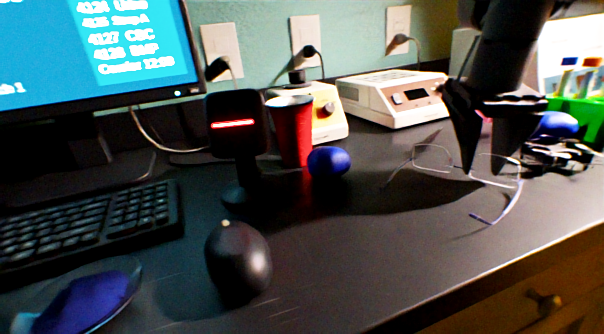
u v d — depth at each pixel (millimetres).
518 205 324
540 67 581
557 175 373
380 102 607
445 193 363
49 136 617
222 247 255
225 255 247
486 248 270
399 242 290
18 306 268
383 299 231
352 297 236
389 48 839
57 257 308
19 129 595
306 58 763
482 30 326
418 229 305
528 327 394
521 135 332
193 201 417
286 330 216
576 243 282
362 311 223
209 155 590
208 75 699
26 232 345
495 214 314
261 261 243
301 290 248
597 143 442
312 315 225
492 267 248
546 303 323
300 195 399
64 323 224
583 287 410
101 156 563
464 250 270
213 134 343
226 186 418
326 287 248
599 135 437
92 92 479
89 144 548
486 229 293
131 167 541
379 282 247
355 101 699
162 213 355
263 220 353
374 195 377
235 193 389
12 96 445
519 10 286
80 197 469
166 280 277
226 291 243
